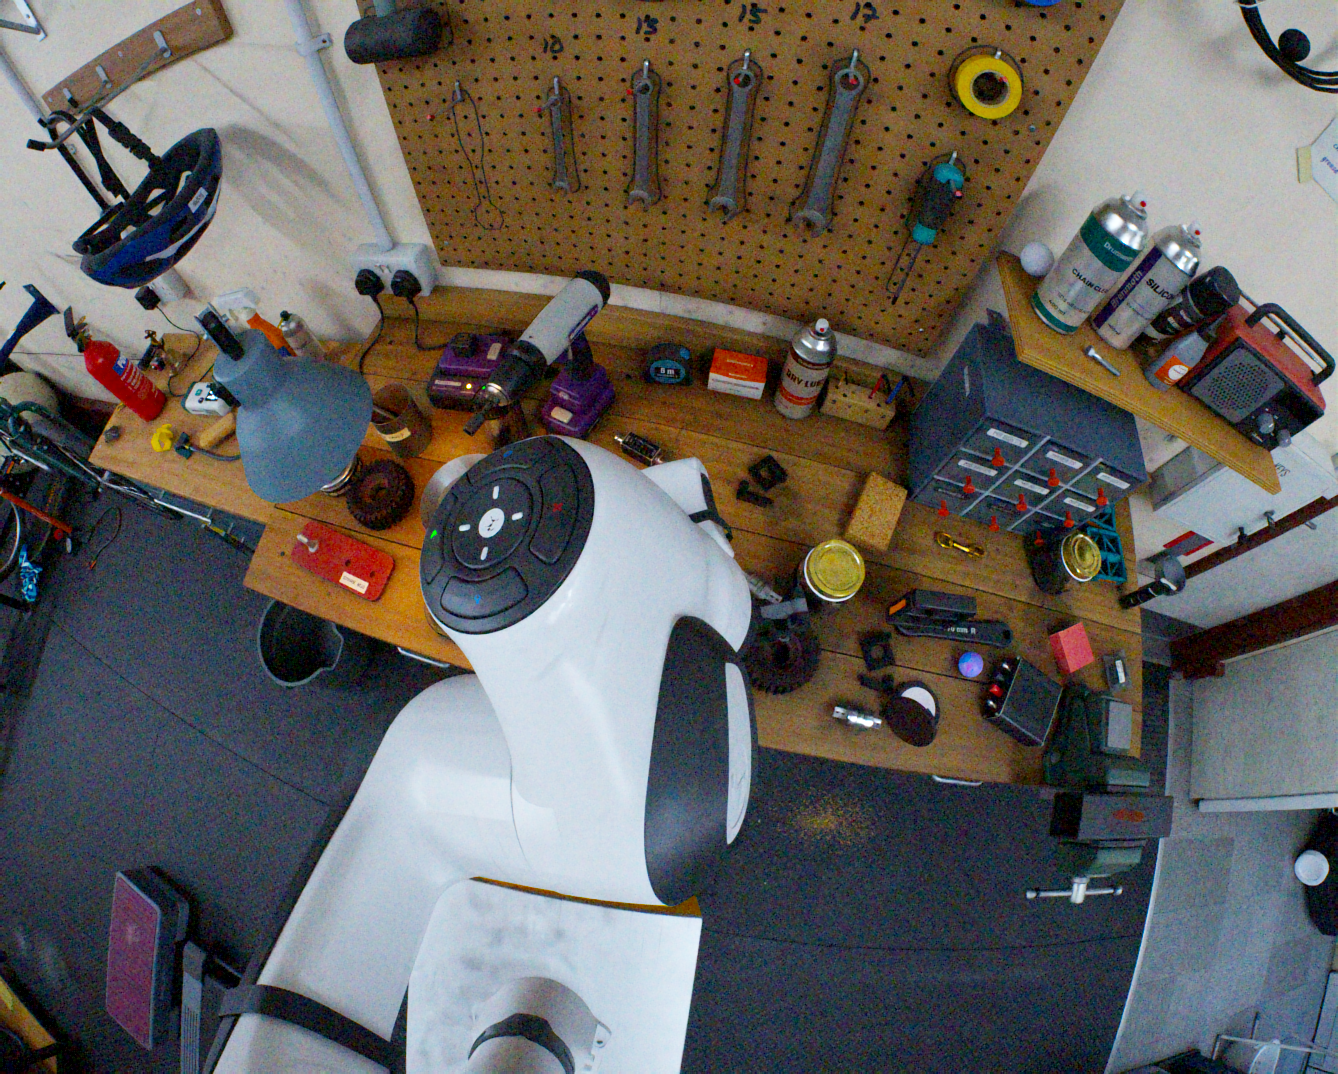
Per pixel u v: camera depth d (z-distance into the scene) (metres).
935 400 0.719
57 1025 0.723
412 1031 0.494
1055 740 0.645
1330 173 0.198
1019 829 1.418
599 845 0.156
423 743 0.190
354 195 0.615
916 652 0.693
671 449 0.778
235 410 0.833
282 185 0.584
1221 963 1.153
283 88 0.418
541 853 0.164
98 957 0.935
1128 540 0.782
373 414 0.692
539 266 0.705
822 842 1.404
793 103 0.430
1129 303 0.417
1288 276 0.327
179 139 0.458
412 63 0.396
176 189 0.475
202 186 0.432
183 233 0.454
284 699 1.435
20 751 1.156
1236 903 1.250
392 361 0.818
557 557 0.147
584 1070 0.448
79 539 1.534
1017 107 0.334
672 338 0.805
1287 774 0.998
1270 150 0.229
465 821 0.174
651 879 0.156
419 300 0.808
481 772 0.176
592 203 0.586
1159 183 0.341
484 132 0.493
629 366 0.828
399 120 0.474
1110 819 0.489
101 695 1.331
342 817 0.175
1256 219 0.301
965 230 0.491
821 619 0.703
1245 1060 0.831
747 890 1.348
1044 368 0.462
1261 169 0.252
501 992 0.522
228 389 0.273
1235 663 1.391
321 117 0.474
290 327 0.736
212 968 0.990
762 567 0.724
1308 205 0.244
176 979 1.000
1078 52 0.255
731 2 0.320
